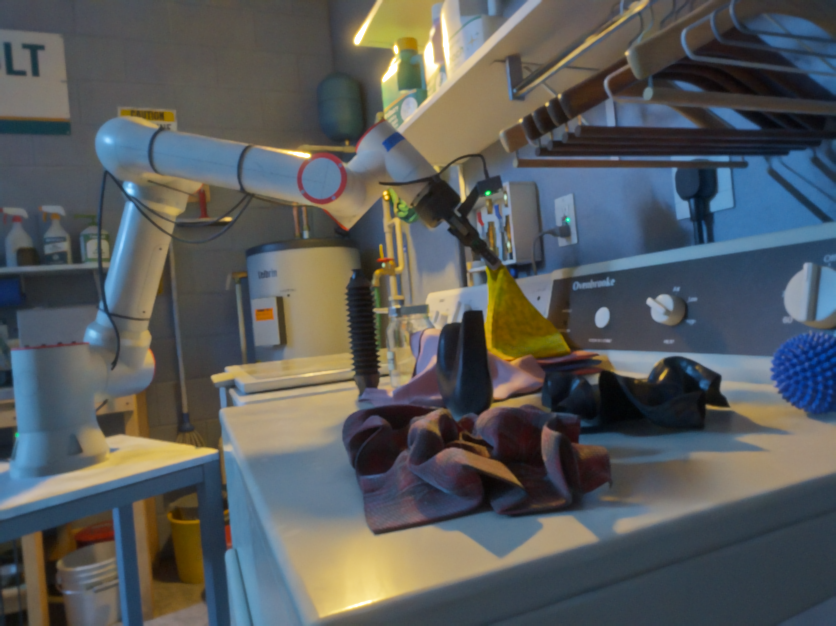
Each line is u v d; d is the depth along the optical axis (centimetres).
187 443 263.8
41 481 90.3
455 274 191.0
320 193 87.6
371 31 164.2
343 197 88.9
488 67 109.3
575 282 99.7
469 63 108.9
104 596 208.1
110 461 100.5
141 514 210.6
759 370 64.7
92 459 97.9
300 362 134.5
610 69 61.1
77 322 205.4
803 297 58.2
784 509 31.3
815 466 34.5
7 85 251.3
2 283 234.1
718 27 53.8
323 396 87.8
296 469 45.3
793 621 31.0
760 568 30.4
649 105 108.0
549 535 28.0
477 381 57.9
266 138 292.4
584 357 86.4
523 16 91.5
